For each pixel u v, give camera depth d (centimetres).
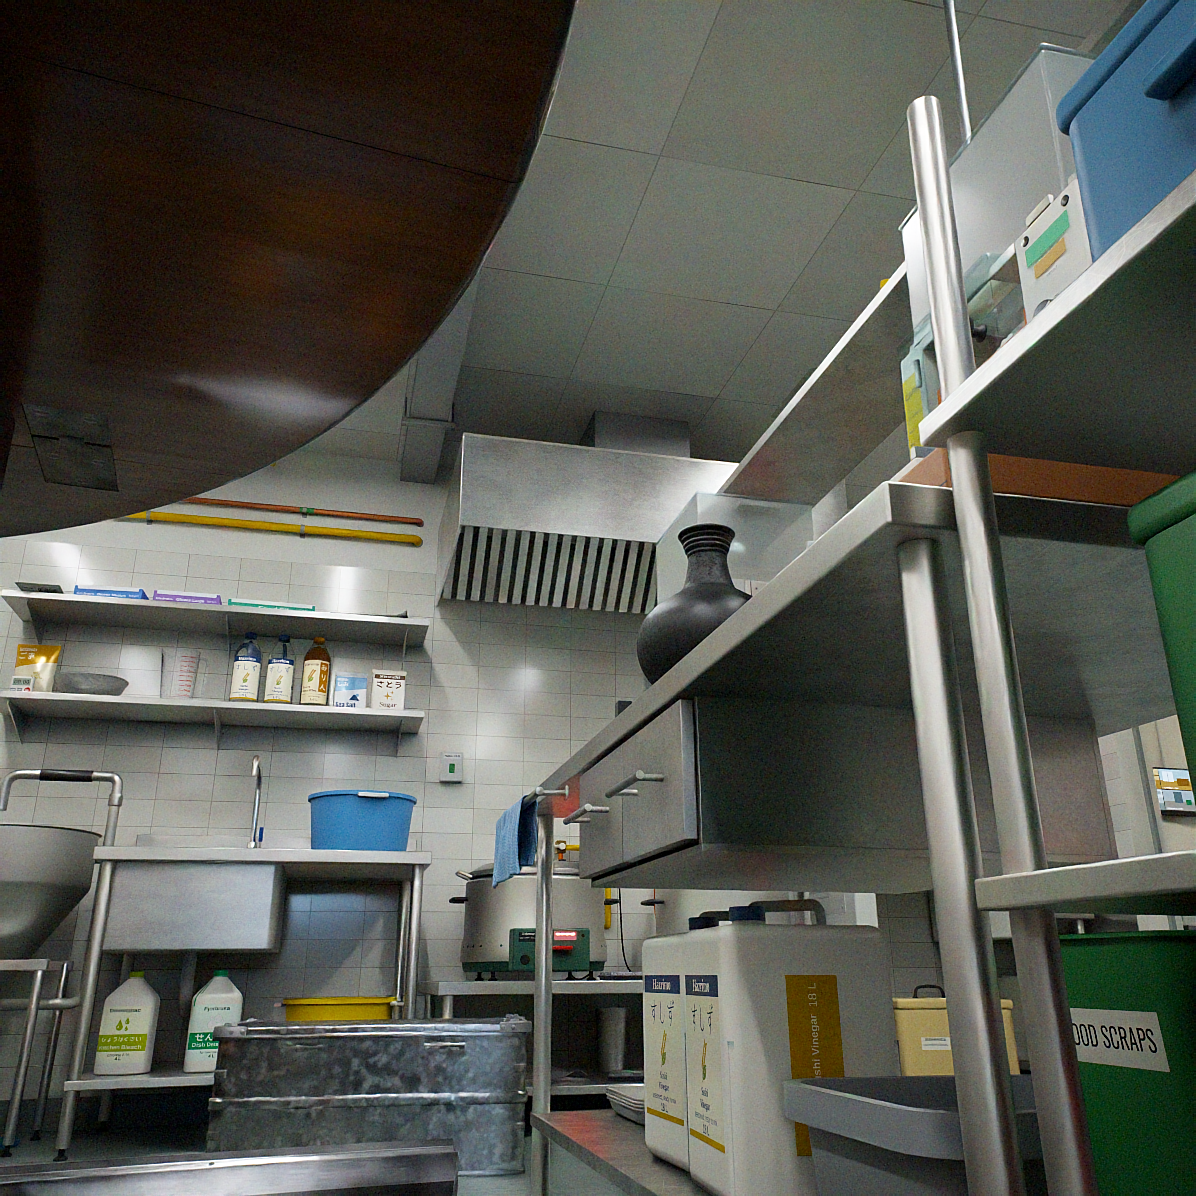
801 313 365.4
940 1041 374.4
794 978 135.5
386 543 455.2
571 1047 406.0
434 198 39.6
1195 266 65.9
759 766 137.4
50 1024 351.9
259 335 48.0
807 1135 129.6
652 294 354.8
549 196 310.4
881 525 86.9
